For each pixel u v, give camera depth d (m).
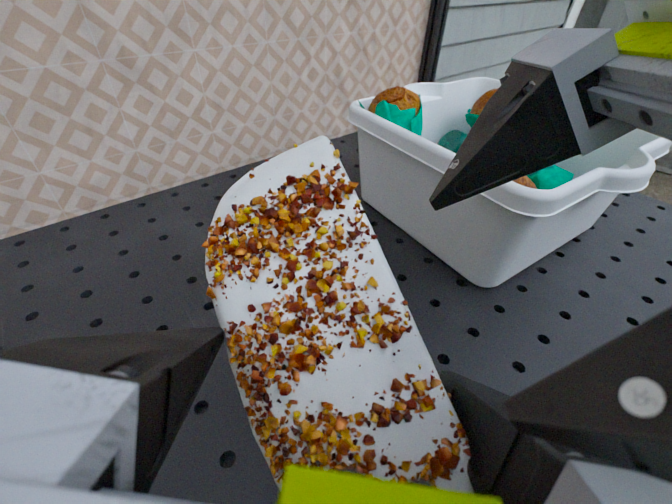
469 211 0.365
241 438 0.276
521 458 0.082
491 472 0.091
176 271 0.419
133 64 0.450
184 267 0.425
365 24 0.643
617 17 2.387
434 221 0.420
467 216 0.370
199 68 0.502
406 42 0.731
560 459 0.071
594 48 0.118
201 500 0.244
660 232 0.506
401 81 0.783
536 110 0.131
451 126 0.608
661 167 2.599
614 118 0.119
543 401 0.065
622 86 0.114
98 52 0.421
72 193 0.483
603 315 0.382
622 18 2.370
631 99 0.106
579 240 0.488
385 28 0.677
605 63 0.120
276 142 0.655
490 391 0.115
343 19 0.609
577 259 0.454
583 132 0.134
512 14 1.433
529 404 0.068
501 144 0.138
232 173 0.612
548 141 0.137
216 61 0.512
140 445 0.070
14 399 0.054
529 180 0.421
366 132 0.463
